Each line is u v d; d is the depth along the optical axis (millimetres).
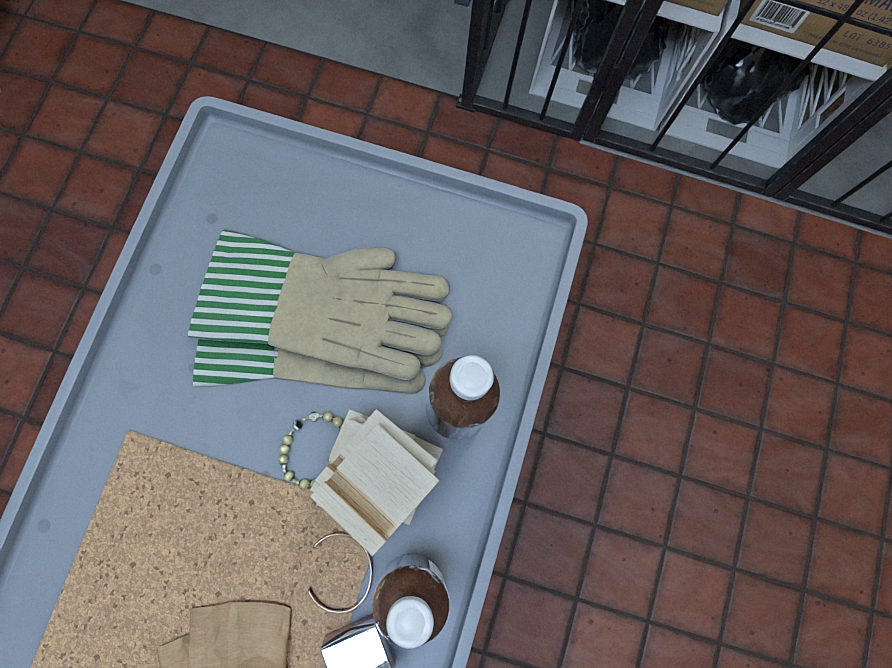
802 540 1440
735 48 1561
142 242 678
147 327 669
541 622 1379
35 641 593
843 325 1568
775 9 1256
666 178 1646
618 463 1467
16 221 1553
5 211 1558
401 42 1714
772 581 1418
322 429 651
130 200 1577
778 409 1511
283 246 696
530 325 685
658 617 1390
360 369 659
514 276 698
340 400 658
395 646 604
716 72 1610
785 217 1633
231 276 660
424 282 668
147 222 675
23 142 1604
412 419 657
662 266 1588
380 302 659
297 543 621
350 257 669
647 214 1620
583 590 1398
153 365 660
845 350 1553
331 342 649
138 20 1702
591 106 1503
